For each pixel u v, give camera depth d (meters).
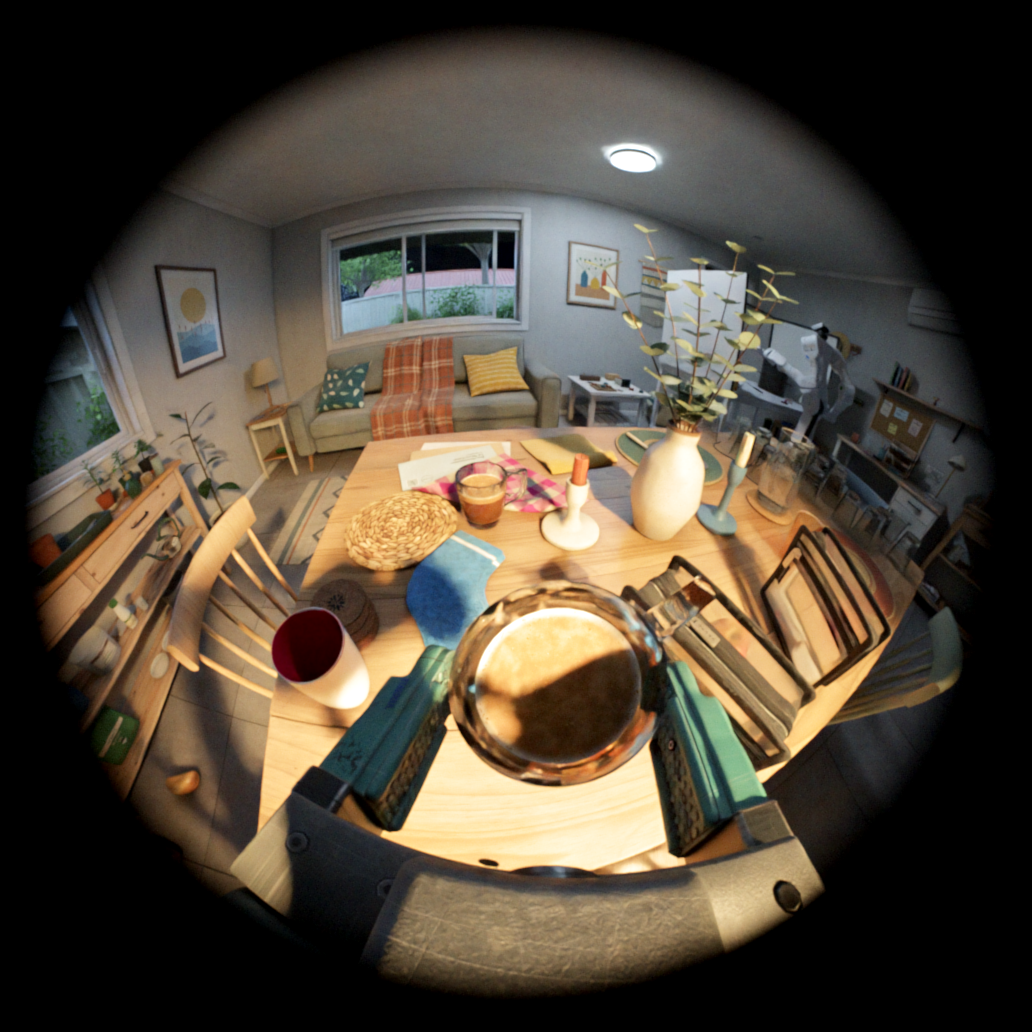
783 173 0.503
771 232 1.199
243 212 0.865
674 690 0.078
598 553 0.457
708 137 0.510
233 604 1.082
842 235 0.668
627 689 0.106
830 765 0.426
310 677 0.241
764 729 0.115
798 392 1.842
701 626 0.204
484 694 0.112
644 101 0.414
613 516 0.531
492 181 1.535
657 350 0.296
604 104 0.488
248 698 0.732
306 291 1.858
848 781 0.340
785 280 1.840
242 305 1.358
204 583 0.332
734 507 0.563
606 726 0.098
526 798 0.191
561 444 0.754
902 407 0.993
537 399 2.184
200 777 0.380
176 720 0.496
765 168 0.539
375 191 1.386
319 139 0.536
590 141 0.832
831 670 0.180
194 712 0.568
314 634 0.254
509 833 0.160
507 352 2.298
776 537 0.480
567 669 0.115
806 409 1.340
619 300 2.457
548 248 2.077
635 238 2.024
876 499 0.579
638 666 0.110
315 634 0.255
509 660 0.120
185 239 0.556
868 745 0.399
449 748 0.232
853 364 1.416
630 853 0.131
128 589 0.574
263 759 0.557
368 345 2.365
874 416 1.326
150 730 0.361
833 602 0.210
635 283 2.346
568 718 0.102
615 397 2.430
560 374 2.882
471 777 0.208
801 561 0.285
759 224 1.177
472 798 0.190
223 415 1.453
